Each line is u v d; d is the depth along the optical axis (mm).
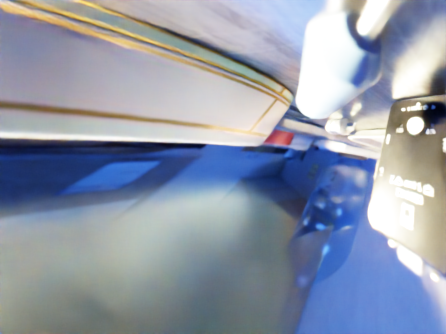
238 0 65
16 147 545
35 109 77
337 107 86
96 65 84
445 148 76
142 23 93
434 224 64
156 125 88
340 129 191
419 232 66
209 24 82
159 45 93
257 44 87
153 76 89
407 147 88
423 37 59
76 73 82
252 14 69
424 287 479
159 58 91
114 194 1466
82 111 80
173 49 94
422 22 54
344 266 693
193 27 87
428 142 82
